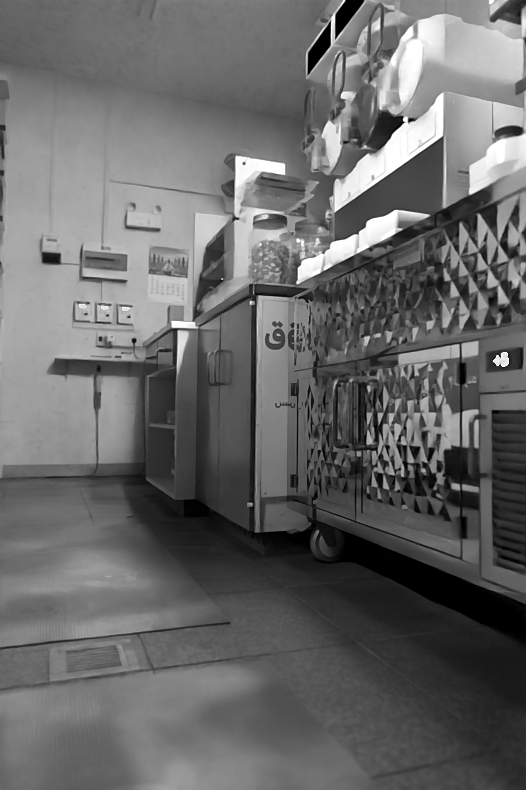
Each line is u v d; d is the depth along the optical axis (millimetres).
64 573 1663
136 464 4412
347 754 788
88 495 3284
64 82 4354
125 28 3835
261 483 1886
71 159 4351
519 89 1102
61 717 876
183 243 4606
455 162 1420
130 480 4049
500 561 1006
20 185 4227
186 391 2621
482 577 1038
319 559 1823
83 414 4312
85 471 4290
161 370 2936
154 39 3945
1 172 3913
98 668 1079
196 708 907
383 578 1663
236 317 2058
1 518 2544
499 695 969
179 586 1549
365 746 815
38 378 4219
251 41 3955
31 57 4159
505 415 998
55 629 1232
